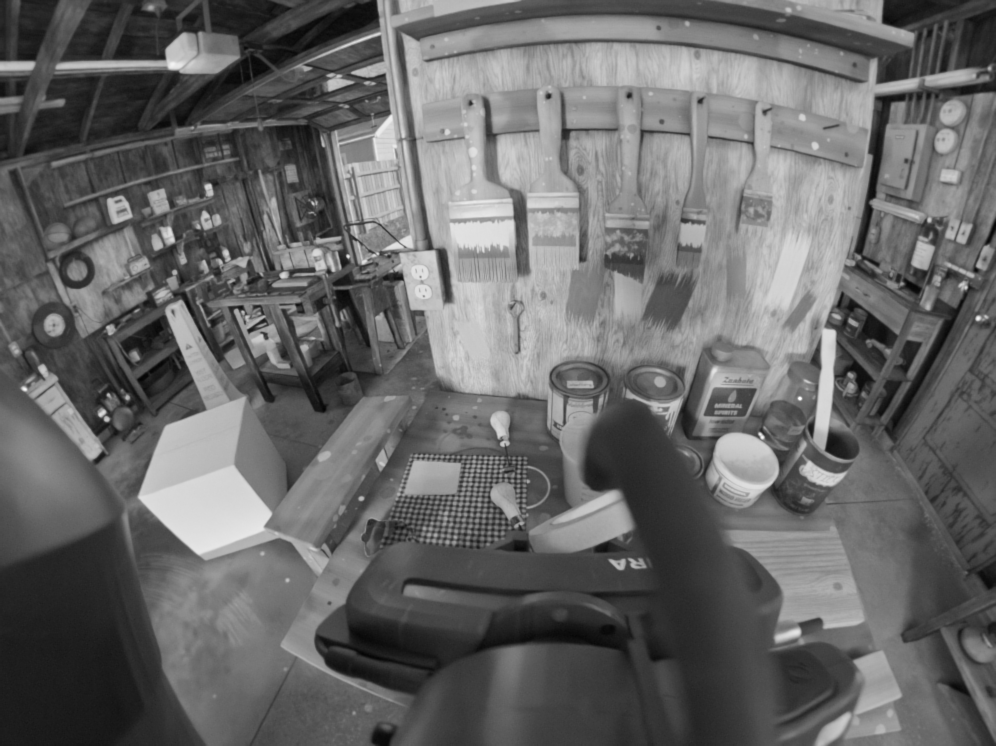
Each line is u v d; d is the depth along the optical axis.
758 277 0.464
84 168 1.524
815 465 0.357
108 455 1.793
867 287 1.225
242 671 0.808
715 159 0.392
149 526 1.318
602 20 0.314
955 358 0.773
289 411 2.152
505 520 0.494
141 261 2.149
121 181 1.900
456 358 0.735
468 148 0.443
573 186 0.442
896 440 1.145
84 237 1.530
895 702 0.371
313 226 4.639
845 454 0.361
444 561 0.160
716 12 0.241
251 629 0.959
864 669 0.166
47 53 0.519
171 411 2.259
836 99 0.263
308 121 3.334
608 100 0.380
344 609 0.131
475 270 0.546
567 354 0.656
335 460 0.552
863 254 1.443
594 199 0.485
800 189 0.363
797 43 0.235
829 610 0.230
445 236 0.587
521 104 0.415
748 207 0.381
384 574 0.145
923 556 0.685
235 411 1.366
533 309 0.623
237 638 0.916
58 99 0.963
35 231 1.267
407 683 0.090
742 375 0.483
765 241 0.429
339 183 4.204
